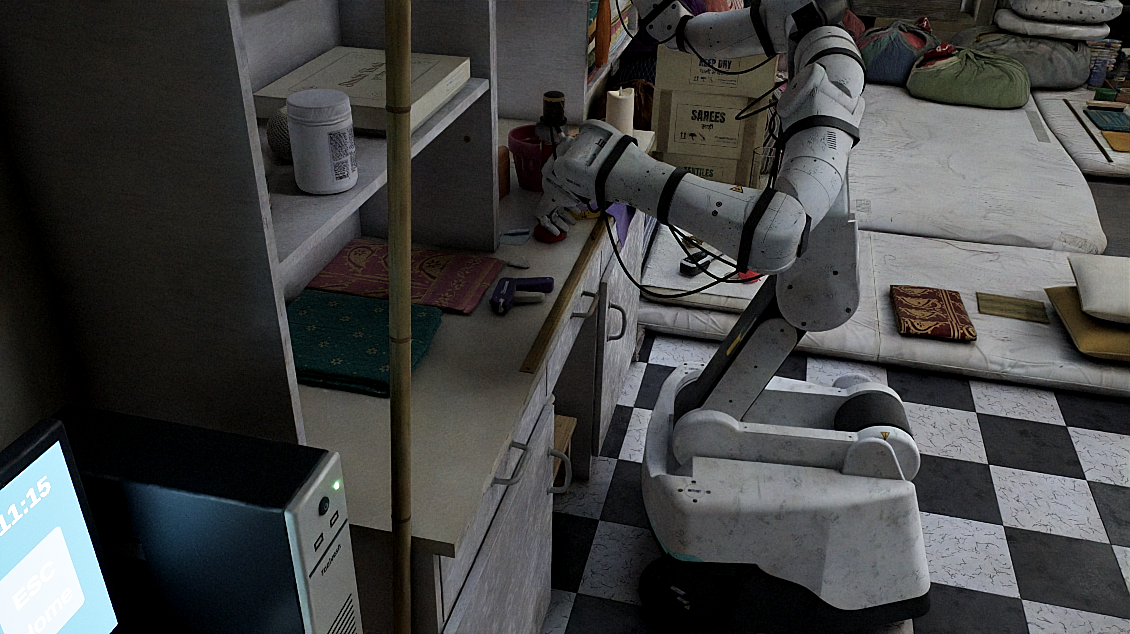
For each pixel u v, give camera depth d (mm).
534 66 2517
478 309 1683
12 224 1045
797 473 1924
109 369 1162
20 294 1070
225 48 902
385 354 1496
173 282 1066
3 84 985
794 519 1855
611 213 2049
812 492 1874
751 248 1306
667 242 3382
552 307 1692
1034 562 2245
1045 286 3286
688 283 3115
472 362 1532
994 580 2191
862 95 5225
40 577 815
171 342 1114
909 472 1935
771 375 1895
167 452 927
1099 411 2792
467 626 1335
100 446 933
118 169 1005
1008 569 2223
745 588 1923
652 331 3104
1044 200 3967
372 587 1251
